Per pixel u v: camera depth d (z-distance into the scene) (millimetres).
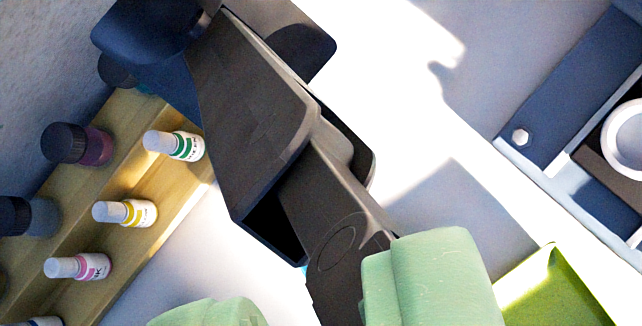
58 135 725
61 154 722
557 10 673
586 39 651
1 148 750
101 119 774
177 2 369
